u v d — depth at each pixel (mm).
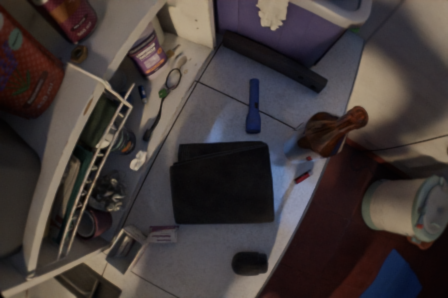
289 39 485
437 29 390
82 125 256
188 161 534
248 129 544
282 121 580
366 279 1337
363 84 844
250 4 432
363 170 1481
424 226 828
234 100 589
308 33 433
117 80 533
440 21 361
